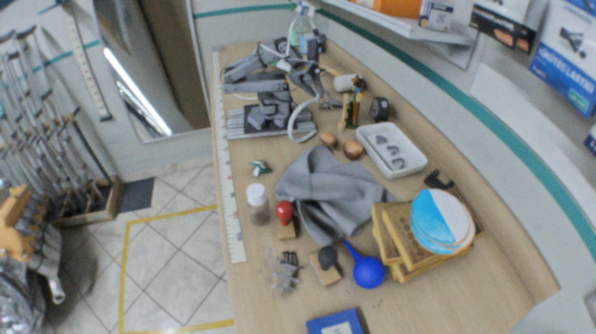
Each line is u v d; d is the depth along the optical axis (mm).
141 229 1391
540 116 285
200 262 1267
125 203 1520
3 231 586
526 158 340
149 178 1688
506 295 332
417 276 380
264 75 549
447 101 515
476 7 252
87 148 1229
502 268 371
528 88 295
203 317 1060
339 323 319
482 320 309
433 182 513
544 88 263
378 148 606
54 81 976
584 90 144
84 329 905
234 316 340
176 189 1627
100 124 1284
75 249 1239
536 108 290
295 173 529
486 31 260
